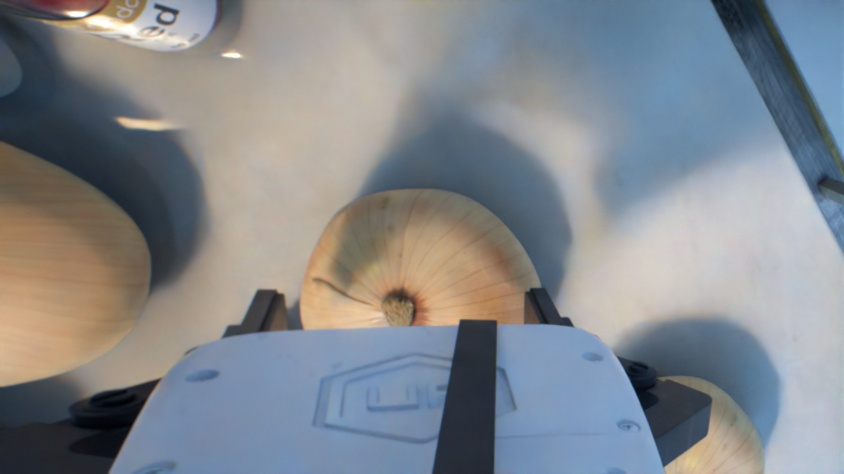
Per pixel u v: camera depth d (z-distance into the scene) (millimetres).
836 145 959
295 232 297
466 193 303
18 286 242
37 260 243
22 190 245
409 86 287
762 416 353
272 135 285
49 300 246
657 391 216
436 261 257
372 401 144
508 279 270
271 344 161
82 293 250
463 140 296
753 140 312
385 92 287
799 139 1194
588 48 292
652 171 310
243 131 283
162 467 121
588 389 166
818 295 338
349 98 285
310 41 277
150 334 301
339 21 277
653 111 303
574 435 146
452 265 259
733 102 307
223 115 281
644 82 299
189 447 124
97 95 275
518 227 310
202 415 133
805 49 910
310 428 132
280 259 300
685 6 293
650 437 156
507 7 284
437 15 281
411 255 255
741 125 310
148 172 283
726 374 344
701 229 321
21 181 246
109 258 254
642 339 332
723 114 307
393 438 134
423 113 291
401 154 294
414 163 296
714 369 342
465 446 122
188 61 274
